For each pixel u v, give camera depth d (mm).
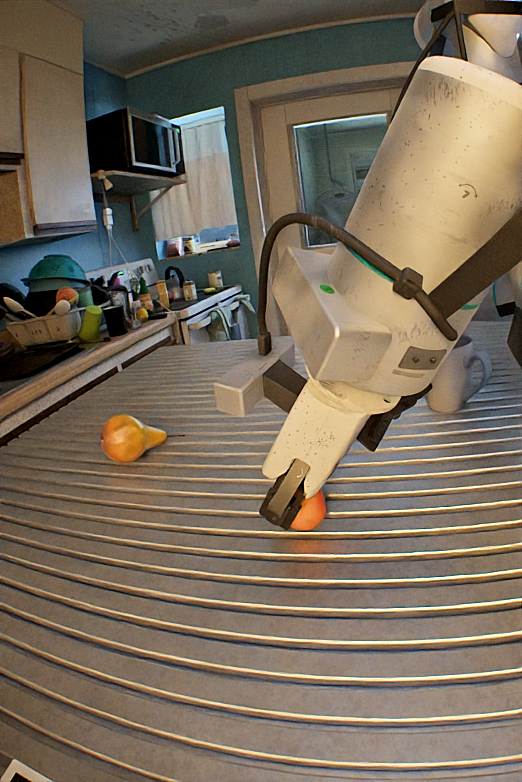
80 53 1425
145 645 246
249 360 331
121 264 2188
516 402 595
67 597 284
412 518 384
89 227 1600
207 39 2010
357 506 412
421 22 470
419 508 397
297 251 268
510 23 374
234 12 1763
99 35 1619
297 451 288
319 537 378
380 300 226
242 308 2490
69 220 1454
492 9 364
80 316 1461
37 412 958
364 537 373
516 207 198
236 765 159
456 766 156
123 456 503
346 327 212
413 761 160
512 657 220
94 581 312
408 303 223
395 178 205
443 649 247
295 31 2075
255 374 311
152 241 2505
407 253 211
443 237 203
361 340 217
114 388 861
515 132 174
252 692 213
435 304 216
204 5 1627
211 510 422
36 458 557
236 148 2311
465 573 305
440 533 365
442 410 595
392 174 206
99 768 141
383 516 401
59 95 1322
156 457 543
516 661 216
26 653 225
